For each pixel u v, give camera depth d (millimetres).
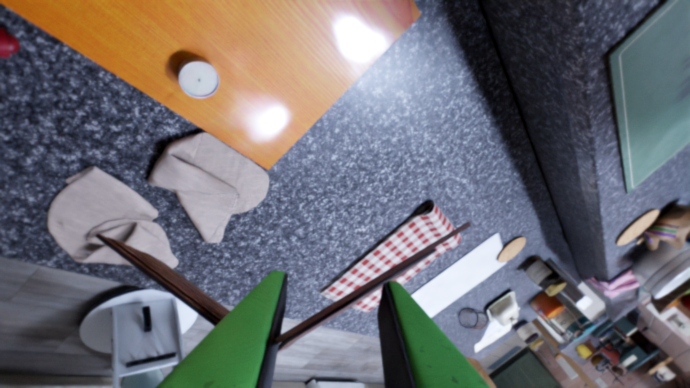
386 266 809
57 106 349
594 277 1095
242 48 387
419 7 448
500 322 1356
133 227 461
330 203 605
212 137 435
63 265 461
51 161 378
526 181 853
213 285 609
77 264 469
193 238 526
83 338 1733
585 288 2977
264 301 99
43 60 322
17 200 388
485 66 560
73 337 1782
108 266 492
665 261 853
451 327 1304
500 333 1657
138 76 361
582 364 4445
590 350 3186
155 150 418
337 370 3559
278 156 496
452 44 506
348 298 87
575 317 1555
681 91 449
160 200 463
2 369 1716
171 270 155
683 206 774
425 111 566
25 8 295
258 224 564
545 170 830
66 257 456
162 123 402
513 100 642
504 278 1217
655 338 3084
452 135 630
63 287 1573
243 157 472
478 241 947
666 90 430
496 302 1295
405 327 97
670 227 789
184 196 458
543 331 4957
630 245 855
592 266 1236
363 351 3539
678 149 573
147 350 1587
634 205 674
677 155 603
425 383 79
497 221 921
